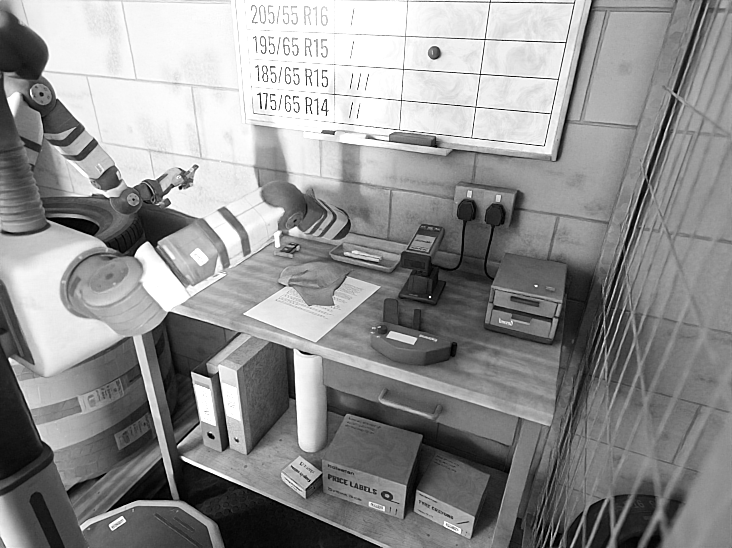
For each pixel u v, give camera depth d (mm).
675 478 419
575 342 1267
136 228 1530
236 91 1399
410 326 1086
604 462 705
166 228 1767
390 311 1079
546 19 1009
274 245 1459
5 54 676
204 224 773
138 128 1613
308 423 1531
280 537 1584
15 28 682
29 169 746
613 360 1286
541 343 1043
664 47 929
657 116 934
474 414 942
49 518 851
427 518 1392
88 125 1701
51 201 1681
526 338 1045
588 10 971
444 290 1241
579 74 1037
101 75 1579
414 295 1184
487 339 1050
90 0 1469
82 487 1592
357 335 1047
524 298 1011
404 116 1218
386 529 1357
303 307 1143
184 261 735
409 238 1377
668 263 1128
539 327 1021
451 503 1326
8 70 684
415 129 1221
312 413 1511
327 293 1194
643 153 1018
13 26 681
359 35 1177
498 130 1141
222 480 1773
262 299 1171
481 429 951
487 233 1275
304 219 890
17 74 731
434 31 1105
